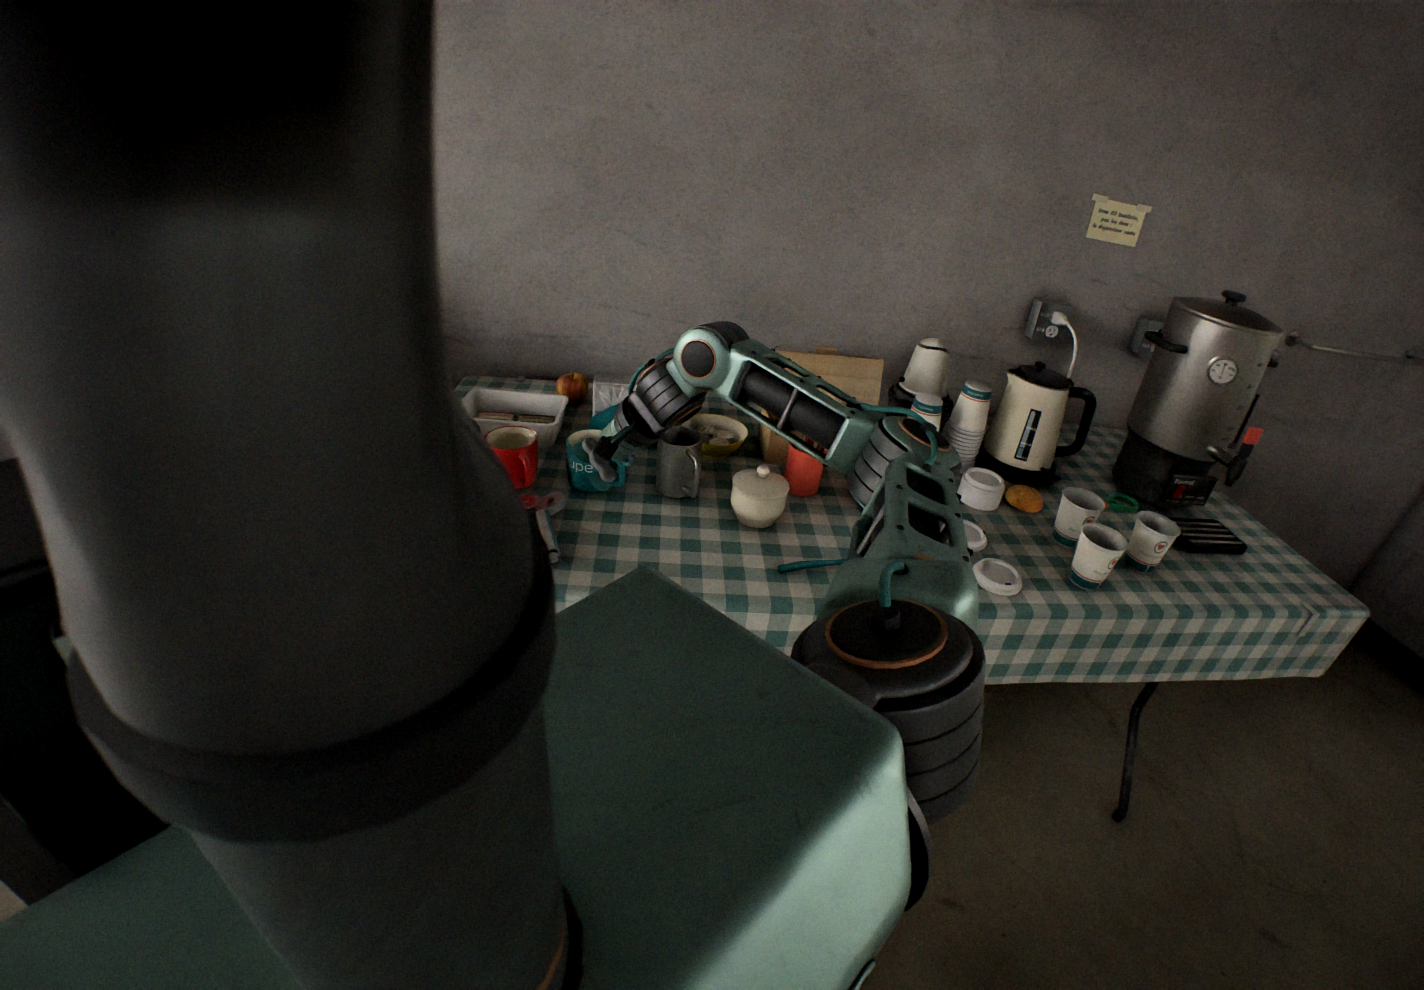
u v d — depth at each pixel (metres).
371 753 0.063
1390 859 1.327
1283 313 1.562
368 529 0.055
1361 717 1.733
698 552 1.003
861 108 1.313
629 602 0.283
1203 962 1.115
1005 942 1.146
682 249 1.457
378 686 0.063
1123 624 0.968
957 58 1.260
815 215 1.427
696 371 0.730
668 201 1.402
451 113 1.282
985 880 1.265
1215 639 1.005
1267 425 1.740
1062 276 1.507
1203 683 1.832
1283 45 1.236
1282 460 1.806
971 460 1.314
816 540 1.062
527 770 0.095
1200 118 1.316
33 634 0.143
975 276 1.505
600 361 1.583
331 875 0.073
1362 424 1.751
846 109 1.314
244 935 0.145
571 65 1.250
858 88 1.292
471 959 0.099
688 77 1.273
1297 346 1.612
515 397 1.313
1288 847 1.343
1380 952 1.143
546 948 0.124
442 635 0.067
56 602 0.145
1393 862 1.321
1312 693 1.814
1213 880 1.267
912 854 0.254
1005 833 1.368
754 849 0.188
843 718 0.237
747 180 1.385
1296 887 1.257
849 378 1.330
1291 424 1.741
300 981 0.098
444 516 0.062
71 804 0.164
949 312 1.549
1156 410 1.209
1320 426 1.749
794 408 0.696
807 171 1.379
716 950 0.161
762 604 0.912
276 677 0.056
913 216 1.432
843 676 0.298
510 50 1.227
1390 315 1.570
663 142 1.338
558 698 0.233
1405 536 1.940
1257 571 1.094
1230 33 1.225
